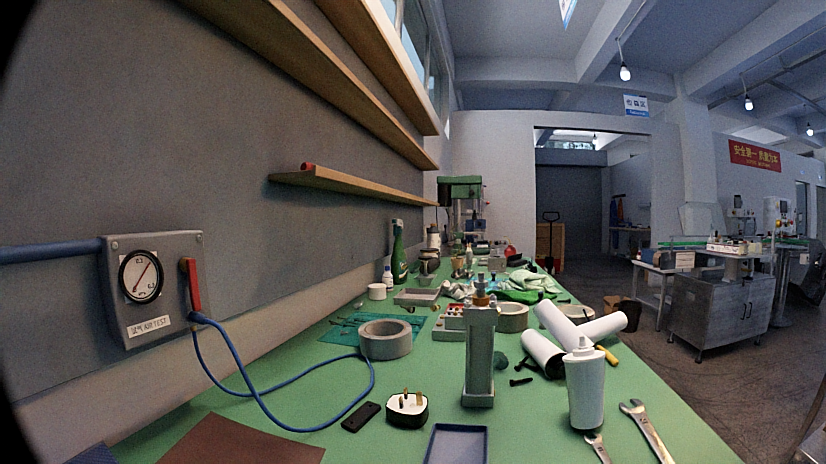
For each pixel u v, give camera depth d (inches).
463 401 13.79
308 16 19.52
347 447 9.98
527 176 151.26
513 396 14.62
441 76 137.71
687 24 82.88
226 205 14.13
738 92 97.20
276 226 19.28
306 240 23.43
